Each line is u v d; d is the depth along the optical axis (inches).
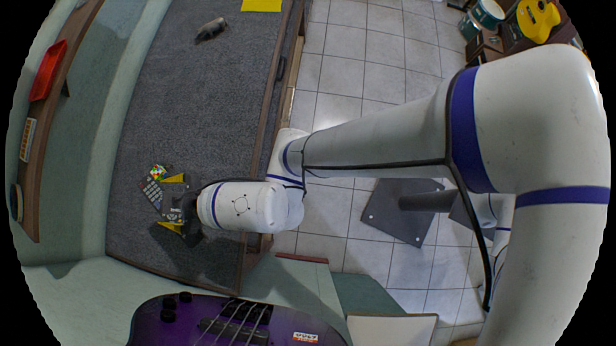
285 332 12.20
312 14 67.71
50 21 10.48
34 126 11.71
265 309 14.36
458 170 6.81
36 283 10.26
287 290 33.19
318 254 58.10
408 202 52.66
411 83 64.31
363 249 58.20
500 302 4.09
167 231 28.13
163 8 32.19
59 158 18.90
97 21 19.47
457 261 57.33
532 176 4.14
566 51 3.09
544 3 17.30
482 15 54.55
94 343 9.73
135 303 18.64
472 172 6.40
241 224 17.68
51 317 8.01
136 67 30.50
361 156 11.62
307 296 31.81
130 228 28.13
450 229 58.61
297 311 15.36
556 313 2.21
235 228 18.29
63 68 12.65
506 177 5.49
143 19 28.42
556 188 3.27
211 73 31.07
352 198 60.02
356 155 11.94
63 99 18.04
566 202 2.93
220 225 18.50
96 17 18.97
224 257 27.73
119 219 28.28
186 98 30.59
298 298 30.62
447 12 68.70
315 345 11.14
